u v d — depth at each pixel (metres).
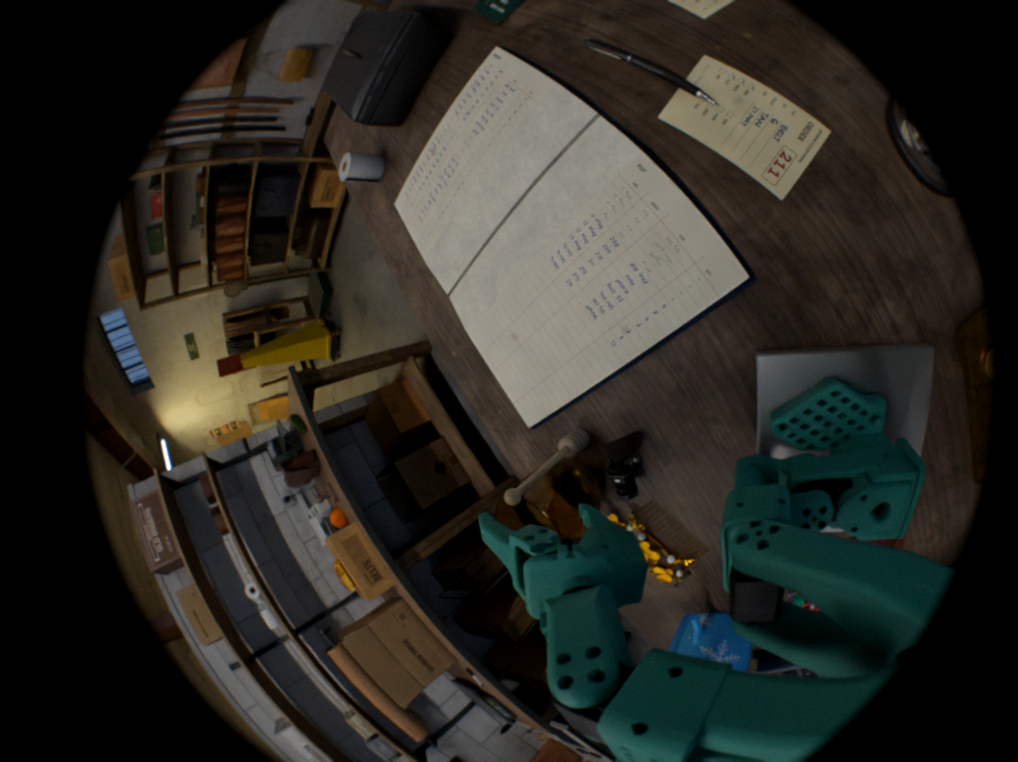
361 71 0.229
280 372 3.054
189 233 1.319
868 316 0.132
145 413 1.865
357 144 0.395
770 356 0.174
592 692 0.065
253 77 0.797
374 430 1.872
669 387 0.237
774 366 0.174
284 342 2.351
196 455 3.249
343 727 0.846
